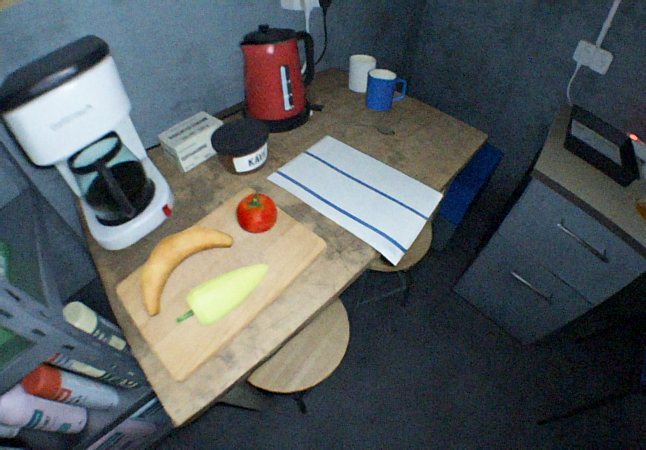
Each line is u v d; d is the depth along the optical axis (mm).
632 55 587
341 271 432
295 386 563
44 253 369
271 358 603
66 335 292
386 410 892
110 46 444
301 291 411
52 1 309
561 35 752
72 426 422
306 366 592
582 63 708
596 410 771
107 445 559
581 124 769
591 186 557
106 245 435
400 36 1117
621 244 500
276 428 856
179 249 395
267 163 594
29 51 329
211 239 418
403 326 1098
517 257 793
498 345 1018
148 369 328
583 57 693
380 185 547
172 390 313
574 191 541
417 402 904
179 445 791
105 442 545
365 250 456
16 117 230
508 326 970
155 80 565
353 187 543
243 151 509
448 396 908
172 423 765
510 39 917
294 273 411
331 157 600
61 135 282
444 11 1045
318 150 615
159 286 368
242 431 843
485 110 1202
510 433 788
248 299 385
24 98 222
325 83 853
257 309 376
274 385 564
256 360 346
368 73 686
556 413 802
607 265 553
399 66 1258
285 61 558
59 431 395
